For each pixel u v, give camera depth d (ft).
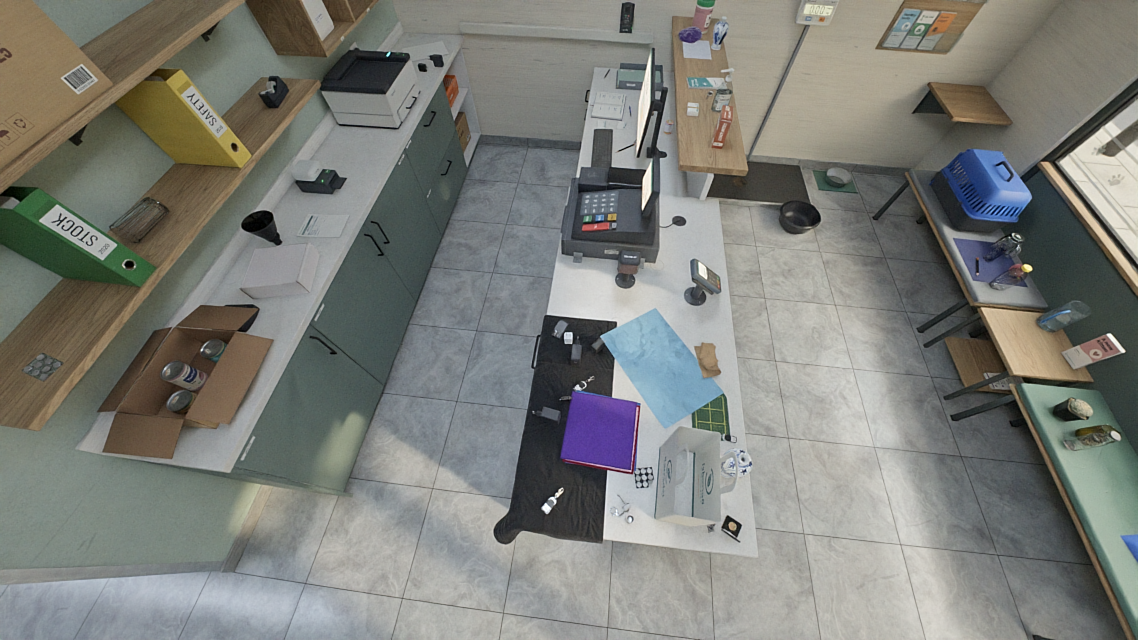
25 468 3.655
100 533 4.310
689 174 7.190
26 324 3.516
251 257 5.321
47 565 3.870
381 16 8.495
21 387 3.197
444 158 9.054
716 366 4.715
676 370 4.698
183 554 5.291
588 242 5.301
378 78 6.967
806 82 9.331
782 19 8.297
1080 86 7.048
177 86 3.872
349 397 6.339
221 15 4.202
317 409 5.604
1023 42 8.094
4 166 2.789
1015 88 8.260
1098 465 5.585
